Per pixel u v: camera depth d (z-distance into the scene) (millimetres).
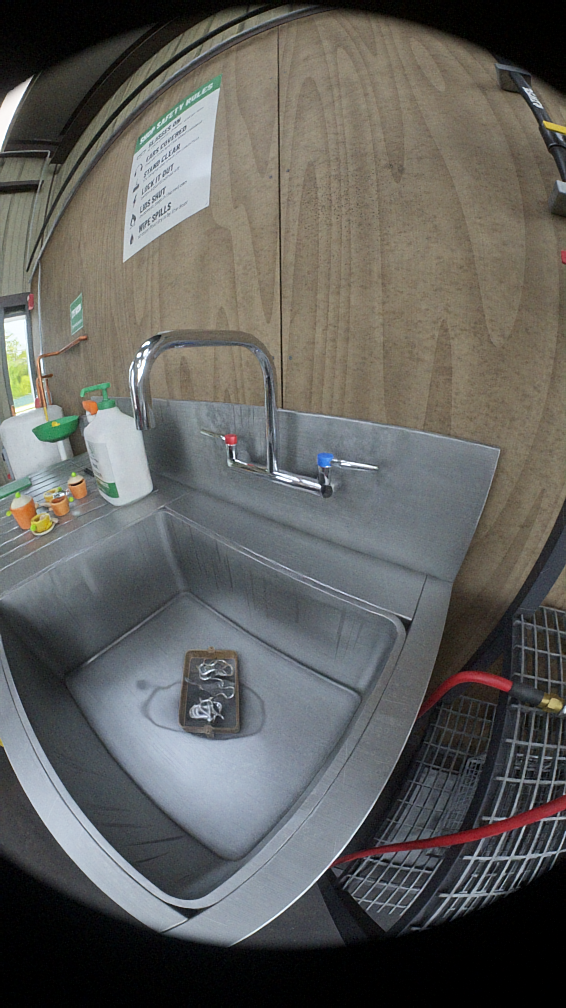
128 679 468
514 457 315
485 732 486
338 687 484
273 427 441
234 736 383
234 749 357
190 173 393
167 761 312
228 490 639
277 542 519
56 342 1318
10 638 278
